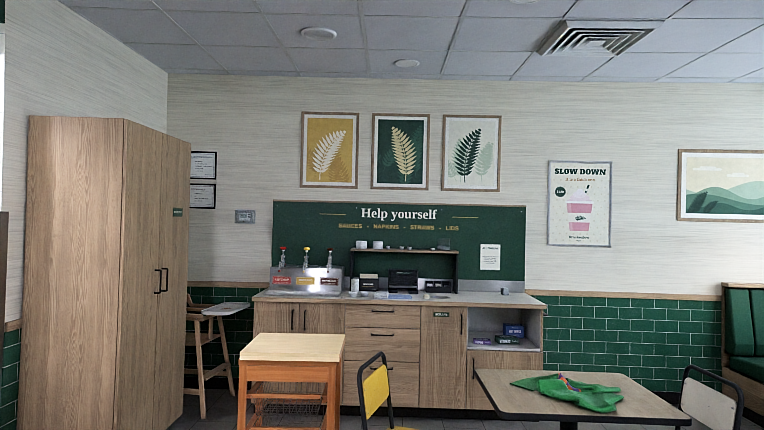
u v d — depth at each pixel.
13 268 2.732
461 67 4.111
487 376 2.505
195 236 4.480
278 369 2.449
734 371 4.250
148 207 3.053
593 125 4.446
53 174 2.792
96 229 2.785
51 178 2.792
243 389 2.445
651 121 4.440
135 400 2.969
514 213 4.426
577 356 4.417
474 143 4.454
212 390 4.419
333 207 4.448
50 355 2.781
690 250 4.423
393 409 3.914
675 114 4.438
